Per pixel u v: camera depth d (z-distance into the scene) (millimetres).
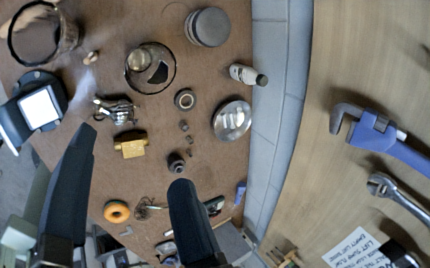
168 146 525
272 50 449
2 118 165
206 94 509
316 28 290
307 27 324
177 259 922
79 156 68
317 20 279
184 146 557
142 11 317
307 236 526
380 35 180
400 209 207
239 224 1138
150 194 578
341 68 279
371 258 272
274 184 667
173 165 504
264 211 813
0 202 802
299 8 317
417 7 97
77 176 61
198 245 107
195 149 587
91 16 265
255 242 1016
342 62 272
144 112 437
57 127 325
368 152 274
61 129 333
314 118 387
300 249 583
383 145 202
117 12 291
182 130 491
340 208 371
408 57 149
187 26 362
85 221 52
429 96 132
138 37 343
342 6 217
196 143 577
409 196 188
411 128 177
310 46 341
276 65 460
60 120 310
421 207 158
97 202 476
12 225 328
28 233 381
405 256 149
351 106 246
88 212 471
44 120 235
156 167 538
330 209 405
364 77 241
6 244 299
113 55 333
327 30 271
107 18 286
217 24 350
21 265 1087
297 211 548
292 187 541
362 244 305
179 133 524
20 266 1078
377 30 181
